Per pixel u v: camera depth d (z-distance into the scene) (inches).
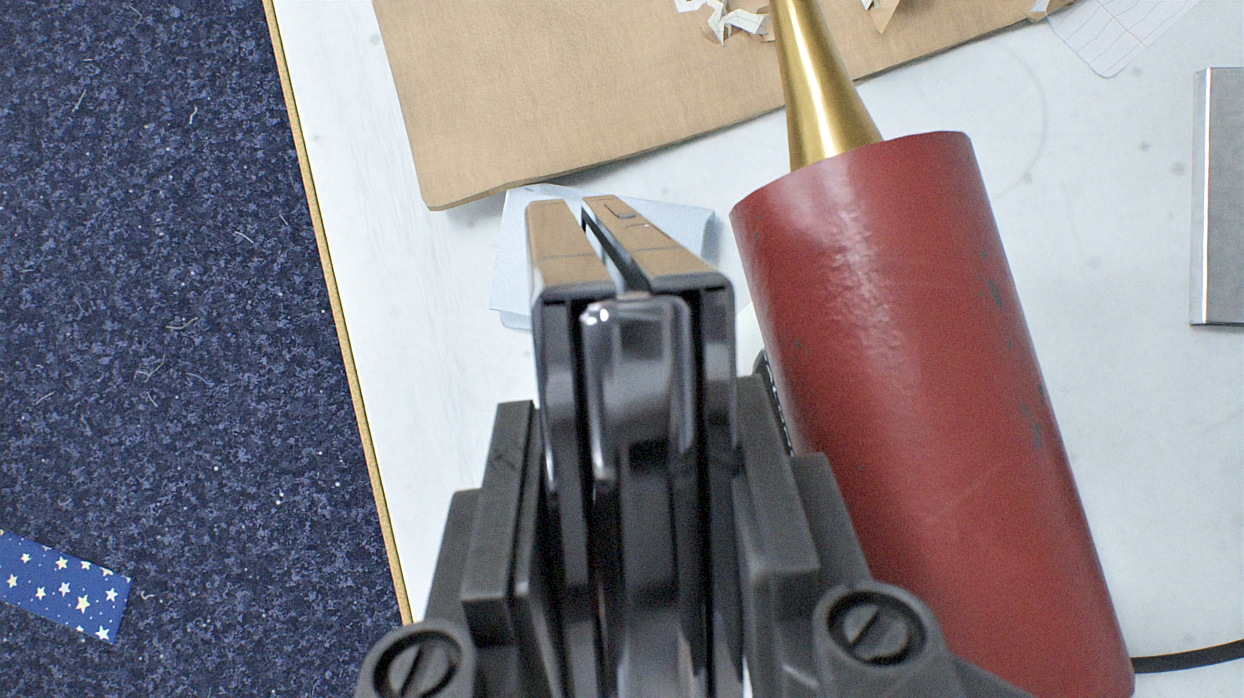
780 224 6.68
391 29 14.35
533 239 5.26
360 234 14.44
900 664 3.10
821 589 3.63
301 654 49.45
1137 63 12.77
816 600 3.44
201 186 52.24
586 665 4.15
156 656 50.78
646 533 3.85
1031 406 6.28
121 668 51.06
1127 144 12.72
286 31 14.88
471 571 3.58
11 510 52.80
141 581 51.19
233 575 50.37
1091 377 12.60
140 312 52.33
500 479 4.10
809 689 3.27
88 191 53.38
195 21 53.00
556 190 13.41
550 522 3.97
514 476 4.11
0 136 54.57
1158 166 12.64
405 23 14.33
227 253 51.71
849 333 6.37
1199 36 12.67
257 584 50.11
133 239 52.71
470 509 4.42
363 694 3.23
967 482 6.06
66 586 51.79
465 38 14.16
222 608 50.35
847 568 3.72
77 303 53.01
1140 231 12.62
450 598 3.89
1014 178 12.93
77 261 53.19
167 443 51.52
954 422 6.10
